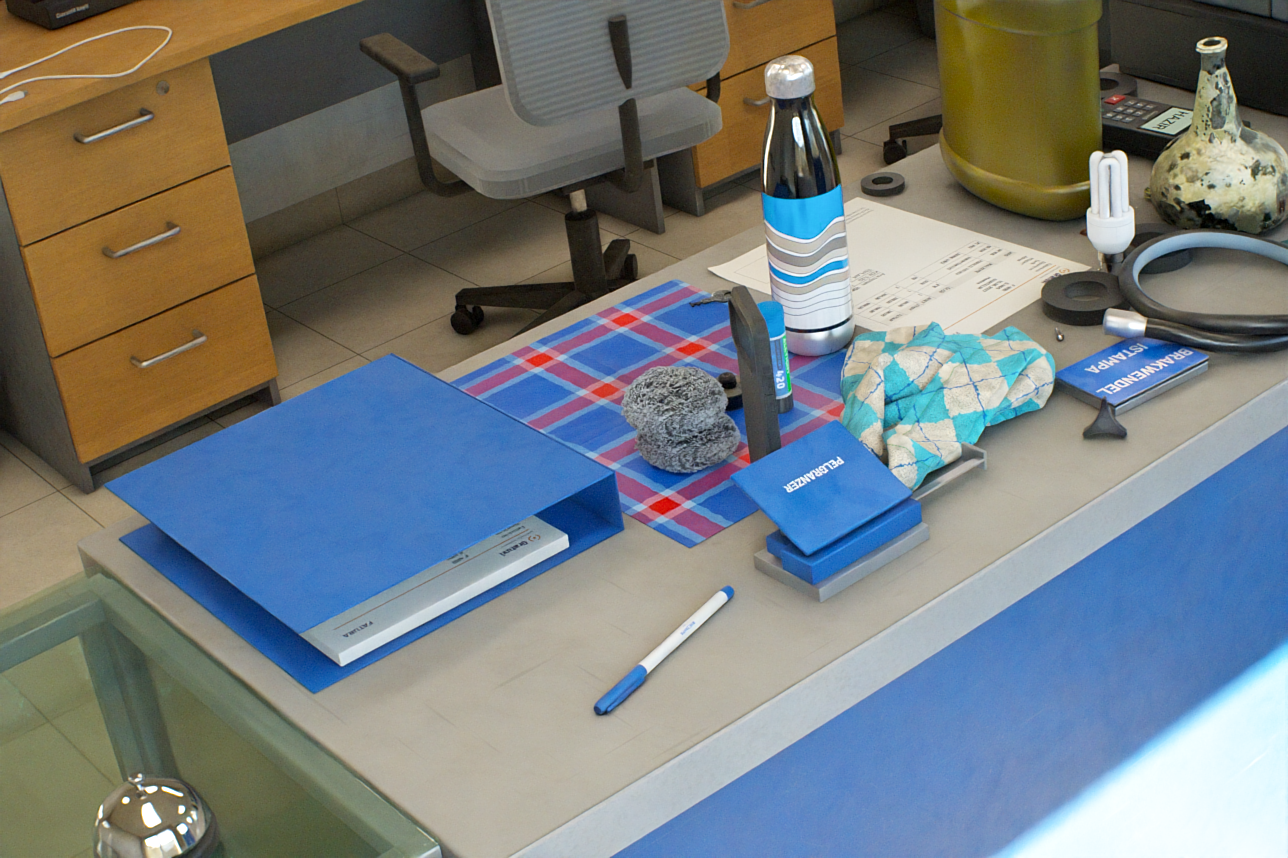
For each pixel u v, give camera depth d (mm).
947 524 1629
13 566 3645
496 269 4467
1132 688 1804
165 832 1358
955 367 1748
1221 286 1915
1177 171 1984
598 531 1681
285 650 1588
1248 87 2258
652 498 1716
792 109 1790
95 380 3755
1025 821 1763
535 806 1394
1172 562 1783
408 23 4653
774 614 1554
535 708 1489
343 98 4608
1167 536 1766
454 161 3772
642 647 1538
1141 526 1737
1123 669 1786
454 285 4424
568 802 1394
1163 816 1905
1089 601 1722
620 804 1395
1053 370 1769
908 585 1564
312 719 1510
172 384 3859
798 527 1565
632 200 4543
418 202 4844
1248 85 2257
